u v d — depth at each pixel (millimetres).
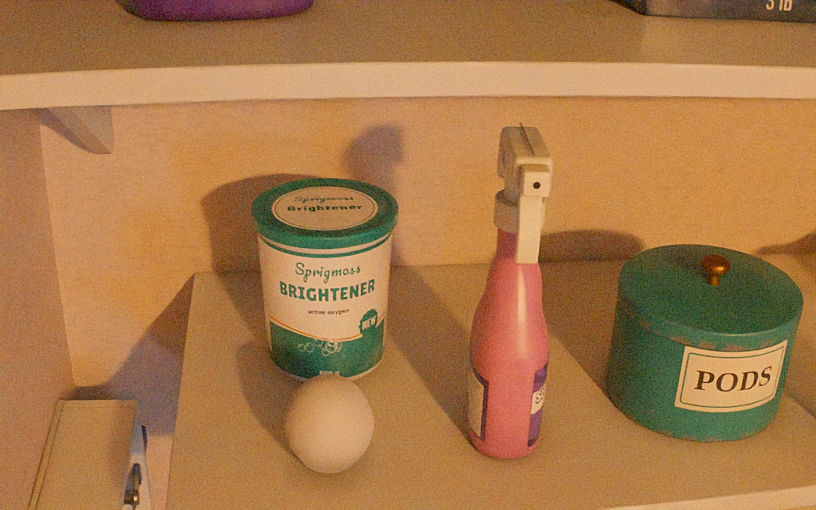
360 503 676
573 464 716
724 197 990
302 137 920
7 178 777
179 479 691
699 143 962
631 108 940
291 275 760
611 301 927
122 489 816
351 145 928
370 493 686
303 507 671
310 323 775
